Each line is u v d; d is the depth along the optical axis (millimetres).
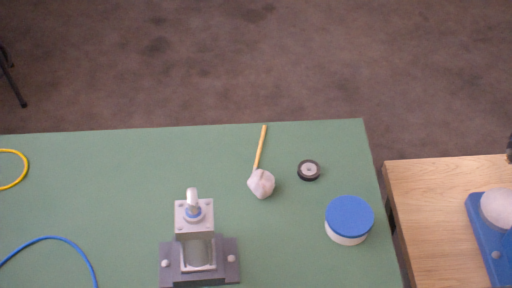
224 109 2573
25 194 1272
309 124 1435
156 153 1356
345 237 1216
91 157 1339
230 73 2703
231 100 2606
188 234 1048
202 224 1052
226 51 2785
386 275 1211
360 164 1373
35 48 2721
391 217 1619
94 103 2549
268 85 2673
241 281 1183
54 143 1356
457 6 3085
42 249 1198
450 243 1391
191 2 2976
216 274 1157
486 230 1380
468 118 2629
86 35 2792
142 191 1294
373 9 3030
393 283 1201
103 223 1242
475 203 1423
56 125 2466
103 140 1369
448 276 1340
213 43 2812
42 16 2850
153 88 2620
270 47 2819
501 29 2998
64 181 1297
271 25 2911
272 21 2929
